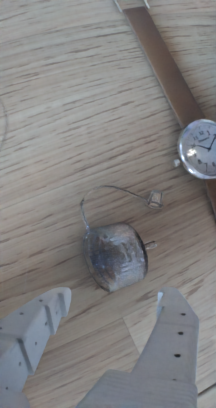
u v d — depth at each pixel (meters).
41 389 0.168
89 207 0.170
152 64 0.174
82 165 0.168
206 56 0.190
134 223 0.180
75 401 0.176
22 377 0.082
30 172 0.159
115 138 0.173
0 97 0.151
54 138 0.162
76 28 0.160
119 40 0.169
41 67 0.156
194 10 0.185
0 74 0.149
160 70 0.176
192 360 0.069
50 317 0.102
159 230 0.185
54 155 0.162
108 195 0.174
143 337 0.188
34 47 0.154
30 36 0.152
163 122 0.182
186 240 0.192
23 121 0.156
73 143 0.165
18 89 0.153
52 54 0.157
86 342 0.175
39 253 0.163
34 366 0.087
